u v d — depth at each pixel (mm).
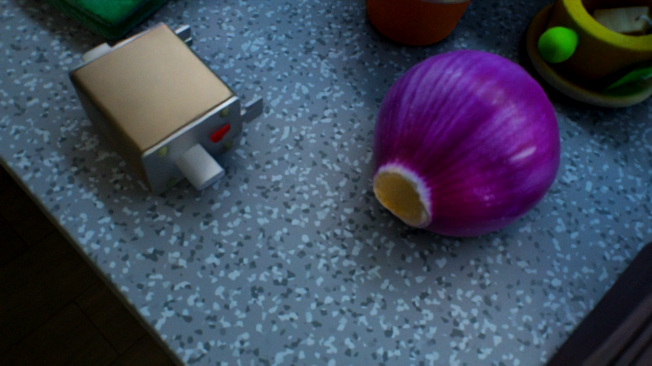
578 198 244
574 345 207
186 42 251
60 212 219
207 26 273
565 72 266
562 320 216
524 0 302
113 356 1065
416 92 201
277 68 264
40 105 243
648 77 261
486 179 190
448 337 209
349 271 218
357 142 248
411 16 257
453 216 195
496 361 206
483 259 226
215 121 218
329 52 272
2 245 1151
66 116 241
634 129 265
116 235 217
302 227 225
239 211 226
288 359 200
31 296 1106
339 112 255
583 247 232
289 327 205
